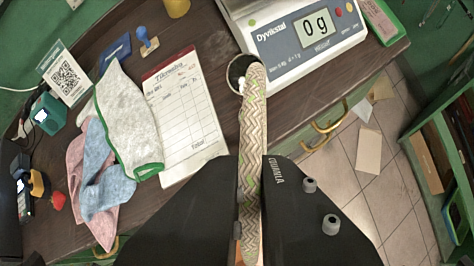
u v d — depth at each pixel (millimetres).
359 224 992
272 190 77
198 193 77
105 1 463
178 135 369
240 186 95
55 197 337
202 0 487
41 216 366
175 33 463
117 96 392
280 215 64
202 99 384
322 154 1162
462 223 709
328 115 537
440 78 859
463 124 649
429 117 745
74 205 326
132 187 351
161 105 393
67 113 454
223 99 389
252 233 99
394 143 1092
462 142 622
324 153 1161
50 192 384
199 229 60
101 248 755
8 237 295
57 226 351
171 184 350
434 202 844
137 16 516
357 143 1143
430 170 852
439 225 785
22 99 455
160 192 350
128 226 339
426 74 982
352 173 1094
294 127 353
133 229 1109
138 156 354
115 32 514
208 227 61
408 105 1147
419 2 834
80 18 446
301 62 342
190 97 389
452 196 748
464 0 501
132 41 484
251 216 97
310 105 361
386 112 1166
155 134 359
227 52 422
